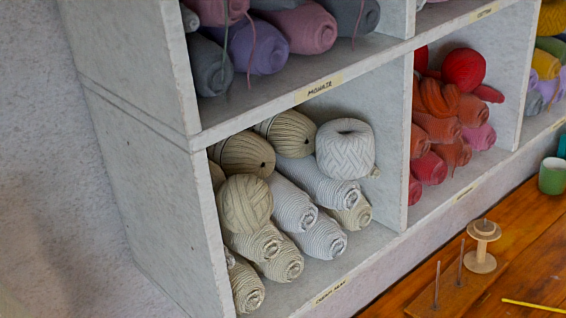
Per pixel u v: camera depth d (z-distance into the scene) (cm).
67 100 72.9
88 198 80.0
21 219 74.5
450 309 135.8
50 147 73.6
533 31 93.6
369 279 141.1
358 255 84.8
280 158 86.0
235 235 72.4
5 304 52.3
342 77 65.4
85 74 69.5
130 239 84.6
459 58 94.1
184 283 73.1
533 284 143.8
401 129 78.4
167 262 75.0
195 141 54.5
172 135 56.5
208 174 57.4
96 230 82.8
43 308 81.5
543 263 149.8
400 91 75.7
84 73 69.6
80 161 77.2
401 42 71.0
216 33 63.0
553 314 135.1
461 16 77.7
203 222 59.6
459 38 104.2
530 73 106.3
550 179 171.5
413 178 90.9
